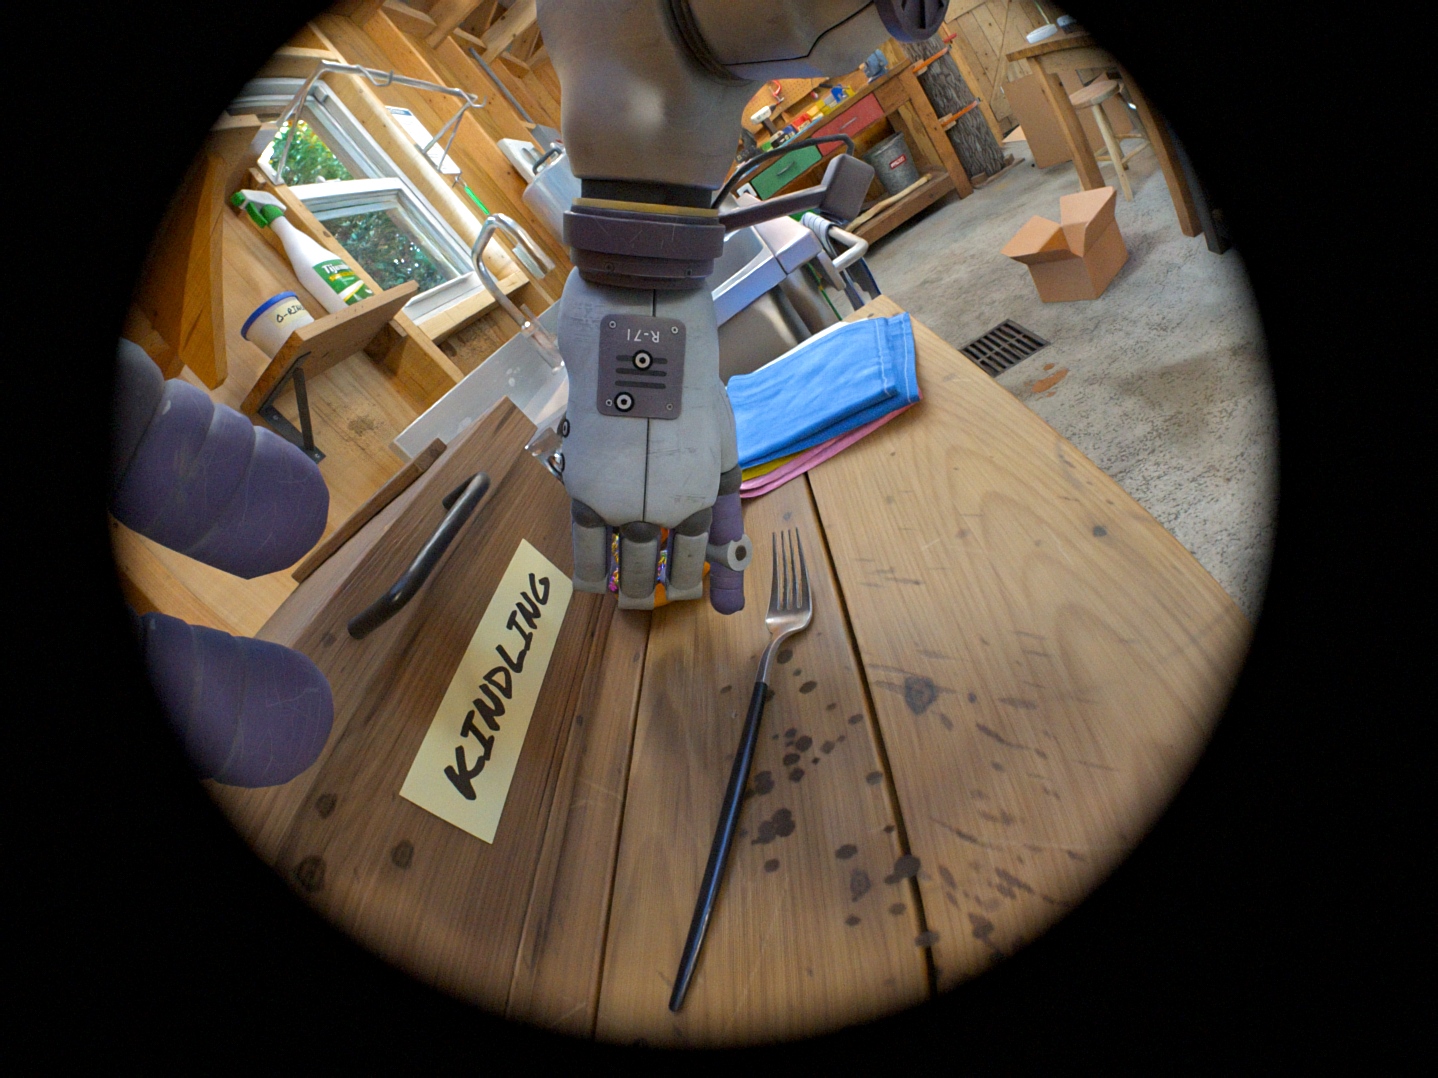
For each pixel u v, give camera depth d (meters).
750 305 0.644
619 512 0.210
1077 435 1.216
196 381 0.595
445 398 0.850
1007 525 0.216
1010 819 0.136
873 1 0.116
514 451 0.346
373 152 1.241
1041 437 0.238
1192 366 1.101
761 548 0.318
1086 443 1.180
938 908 0.129
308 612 0.201
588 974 0.174
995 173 2.926
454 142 1.730
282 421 0.682
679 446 0.207
